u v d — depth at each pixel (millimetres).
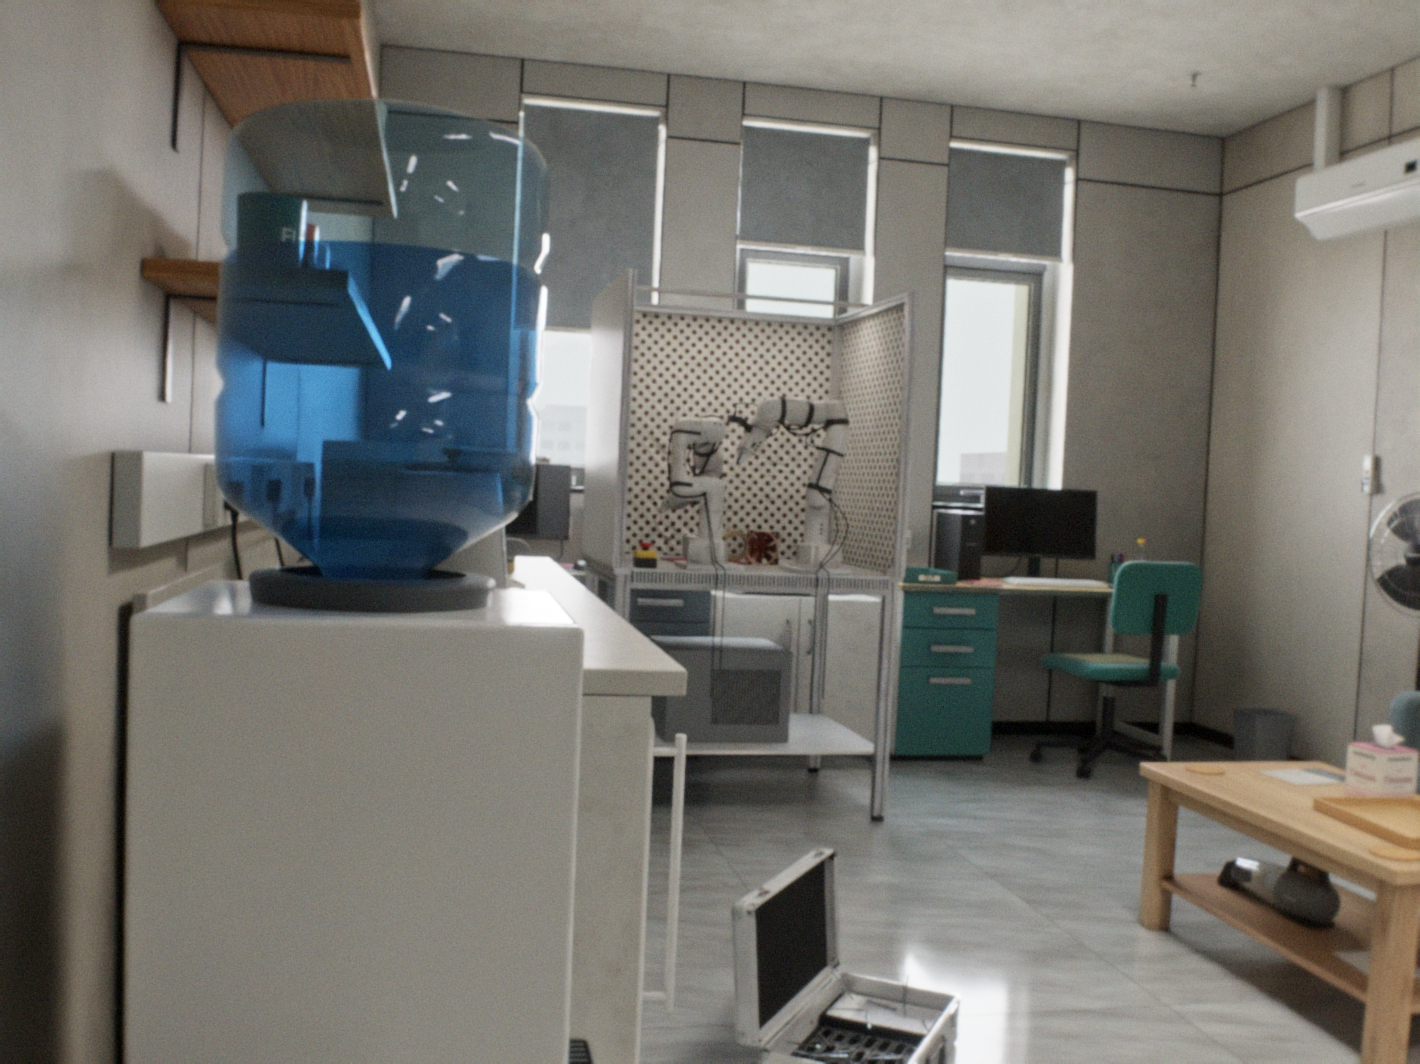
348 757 982
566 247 5846
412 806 993
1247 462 6102
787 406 4423
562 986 1023
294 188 2380
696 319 5108
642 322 5063
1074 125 6204
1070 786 5195
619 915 1519
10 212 993
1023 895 3734
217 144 1861
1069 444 6277
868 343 4900
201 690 959
